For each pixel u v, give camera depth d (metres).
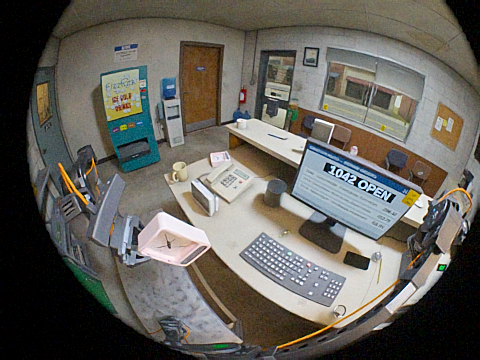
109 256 0.482
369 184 0.367
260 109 3.727
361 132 2.065
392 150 1.633
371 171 0.358
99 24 0.710
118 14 0.825
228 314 0.414
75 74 0.742
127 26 1.196
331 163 0.455
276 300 0.256
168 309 0.168
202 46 2.544
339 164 0.435
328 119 2.441
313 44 2.180
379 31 1.231
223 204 0.661
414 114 1.337
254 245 0.462
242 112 3.996
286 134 1.023
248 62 3.344
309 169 0.524
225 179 0.764
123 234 0.137
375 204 0.356
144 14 1.238
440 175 0.941
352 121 2.188
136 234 0.180
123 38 1.262
